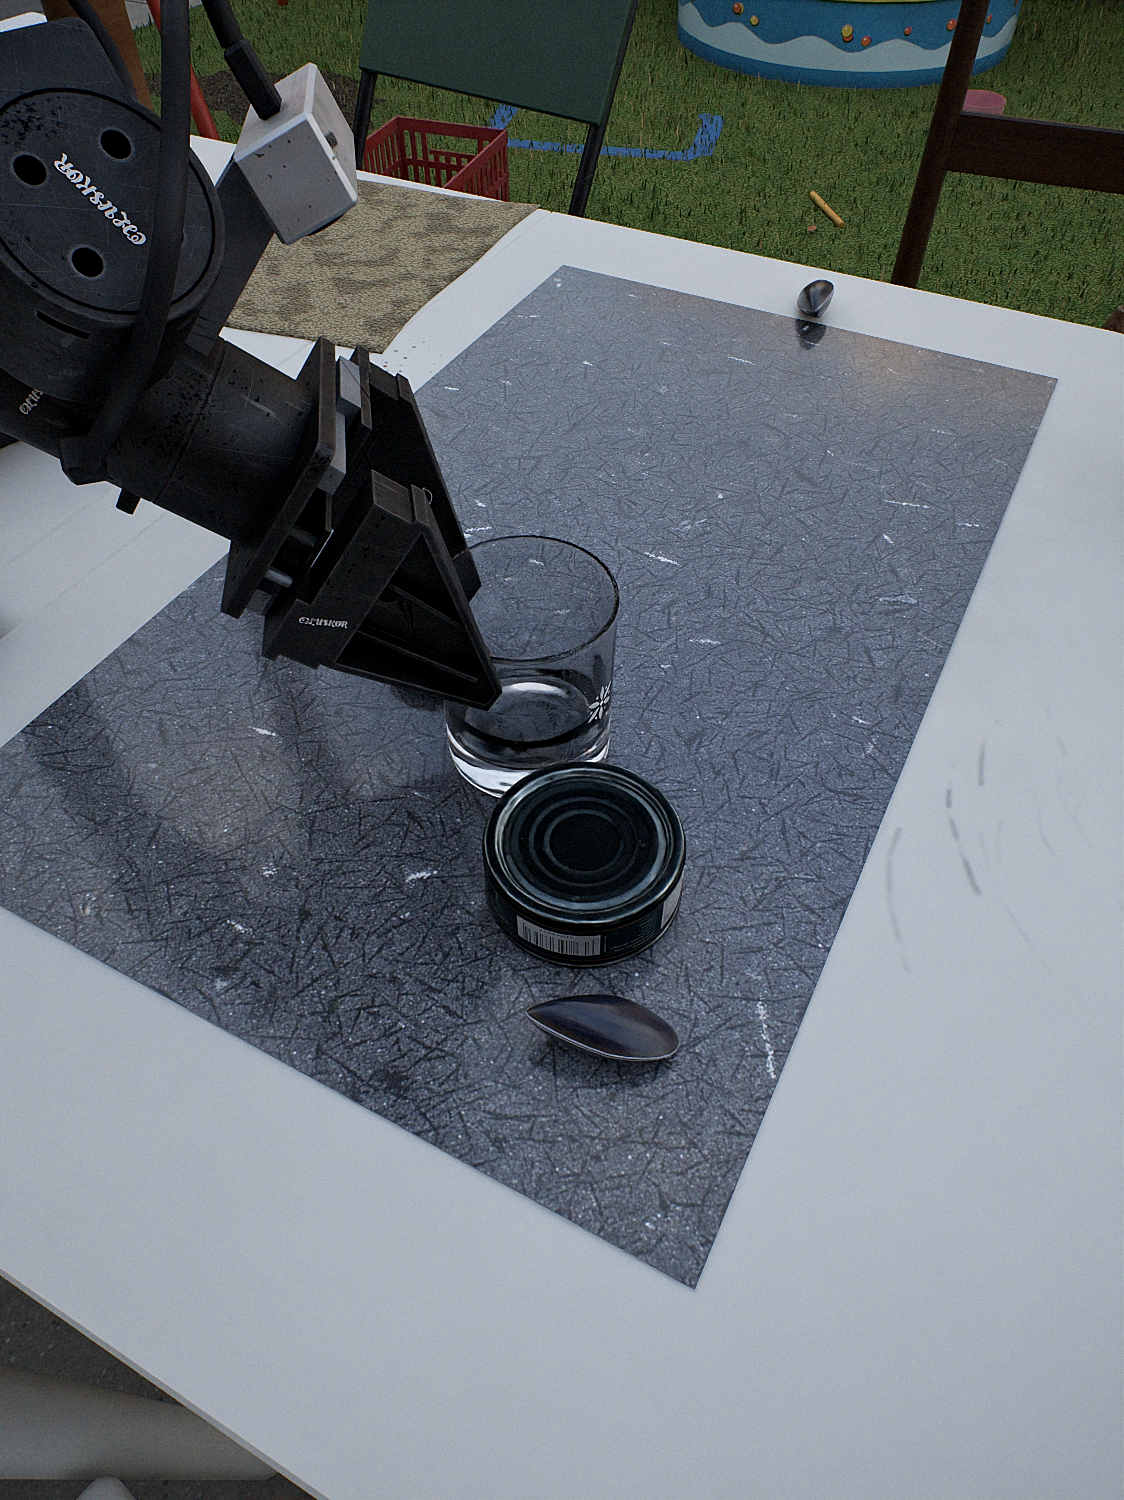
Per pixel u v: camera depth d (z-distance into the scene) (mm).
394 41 1364
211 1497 882
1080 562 582
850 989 408
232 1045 394
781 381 708
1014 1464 306
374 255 843
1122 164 1121
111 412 275
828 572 574
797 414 681
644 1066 386
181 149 239
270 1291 338
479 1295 337
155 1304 335
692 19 3424
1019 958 417
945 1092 381
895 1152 366
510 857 411
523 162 2850
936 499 618
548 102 1278
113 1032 398
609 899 397
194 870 445
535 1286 338
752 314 772
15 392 310
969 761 486
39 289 241
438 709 507
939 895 437
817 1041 394
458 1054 389
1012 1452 308
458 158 2557
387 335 754
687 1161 363
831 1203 355
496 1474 305
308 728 499
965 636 542
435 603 370
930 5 3084
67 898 436
